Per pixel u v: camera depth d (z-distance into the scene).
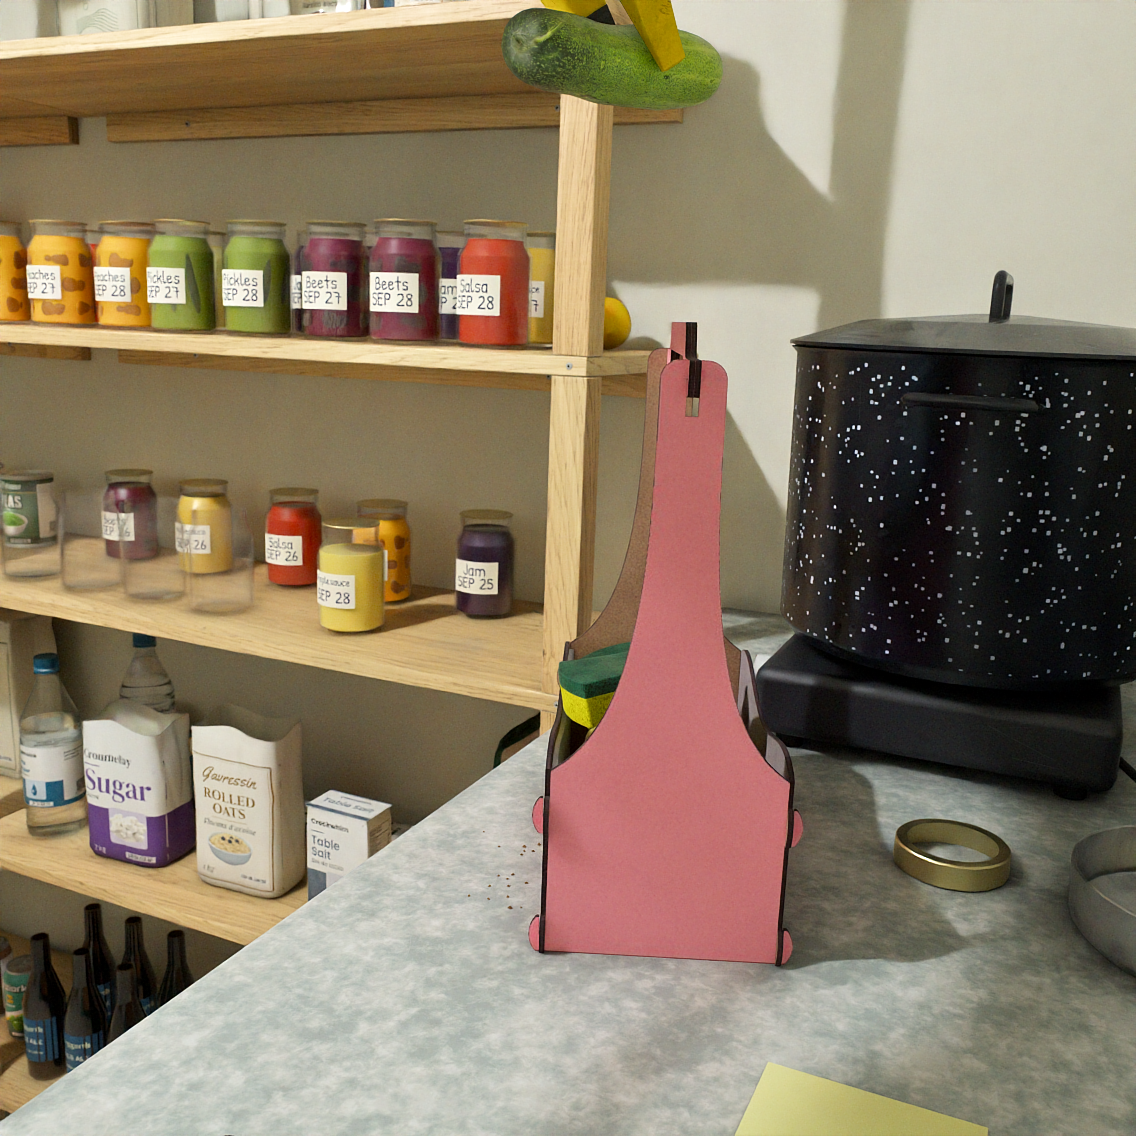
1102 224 1.171
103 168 1.700
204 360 1.664
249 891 1.483
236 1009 0.569
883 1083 0.532
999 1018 0.586
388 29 1.097
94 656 1.902
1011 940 0.662
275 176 1.577
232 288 1.299
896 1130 0.499
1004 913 0.693
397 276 1.199
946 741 0.883
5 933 2.110
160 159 1.653
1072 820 0.830
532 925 0.629
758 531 1.385
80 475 1.838
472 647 1.310
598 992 0.596
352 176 1.526
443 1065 0.533
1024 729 0.857
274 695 1.755
